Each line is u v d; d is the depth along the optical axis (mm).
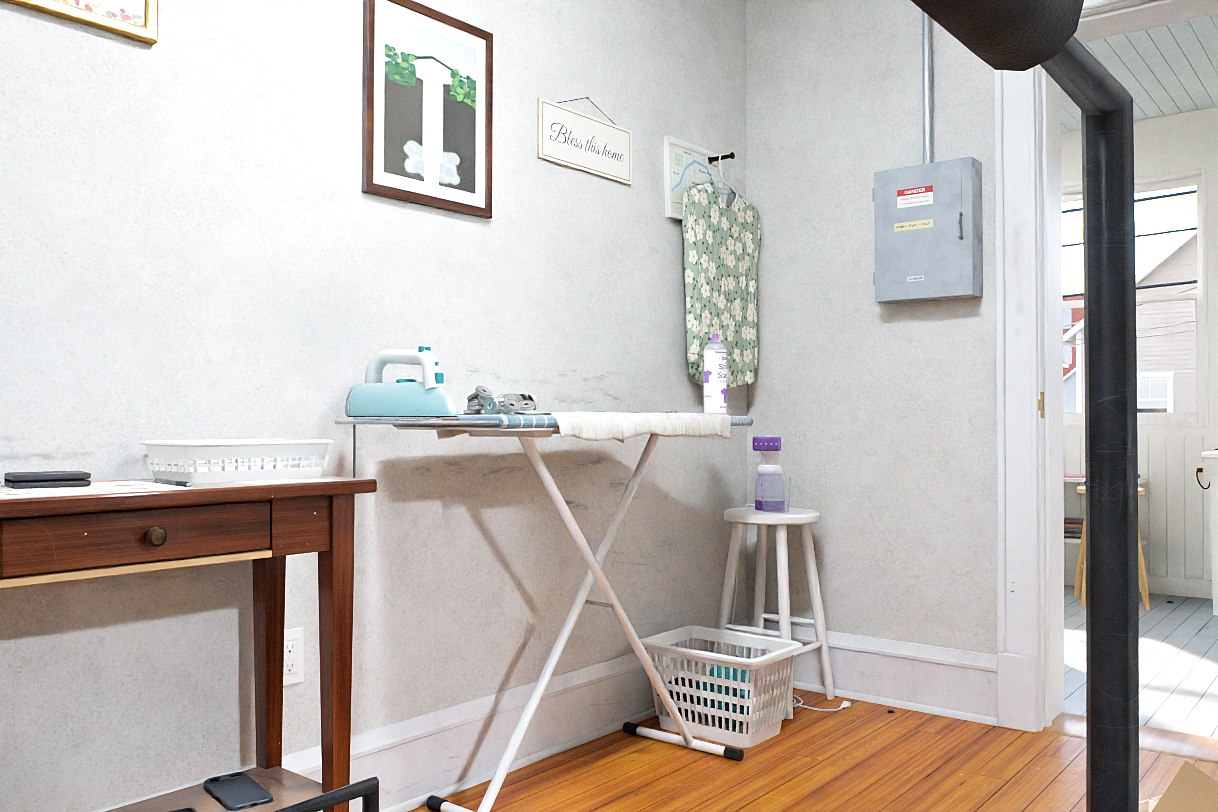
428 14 2309
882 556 3109
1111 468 281
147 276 1806
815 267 3268
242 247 1955
